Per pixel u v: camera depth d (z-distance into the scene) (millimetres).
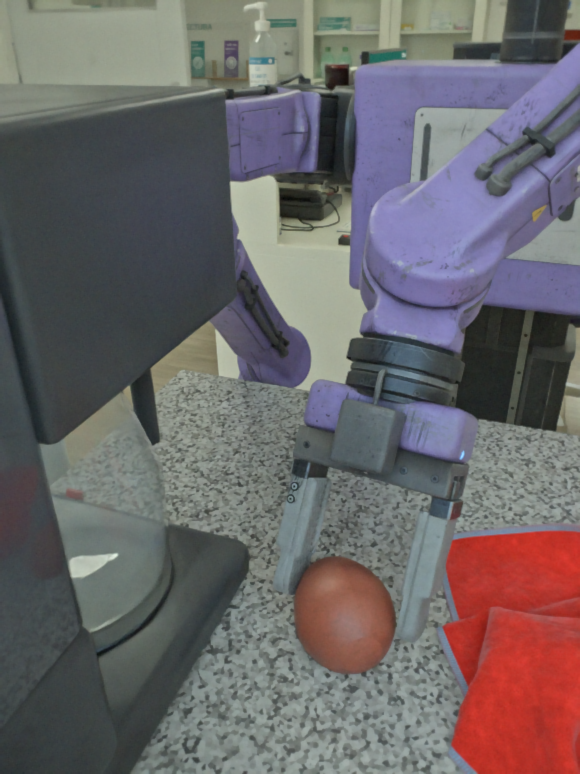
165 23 2943
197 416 637
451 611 415
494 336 932
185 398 669
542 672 332
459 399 997
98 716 278
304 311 1711
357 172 705
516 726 325
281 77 4015
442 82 634
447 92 636
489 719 332
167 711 359
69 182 207
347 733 346
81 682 261
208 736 346
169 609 378
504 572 445
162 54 3014
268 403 658
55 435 222
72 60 3183
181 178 272
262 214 1624
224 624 411
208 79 3941
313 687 371
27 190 191
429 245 354
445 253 350
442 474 345
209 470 558
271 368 769
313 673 379
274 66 1521
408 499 520
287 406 653
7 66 3245
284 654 391
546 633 350
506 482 538
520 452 577
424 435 351
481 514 503
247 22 3923
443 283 347
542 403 951
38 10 3121
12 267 191
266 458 573
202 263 301
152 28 2974
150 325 267
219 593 395
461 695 365
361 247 743
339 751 338
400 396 358
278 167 655
